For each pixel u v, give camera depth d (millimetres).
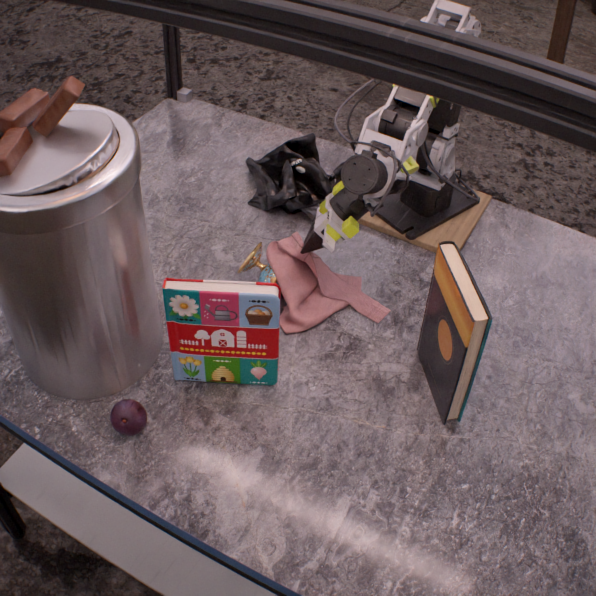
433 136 1344
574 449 1092
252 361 1130
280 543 976
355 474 1060
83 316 1015
